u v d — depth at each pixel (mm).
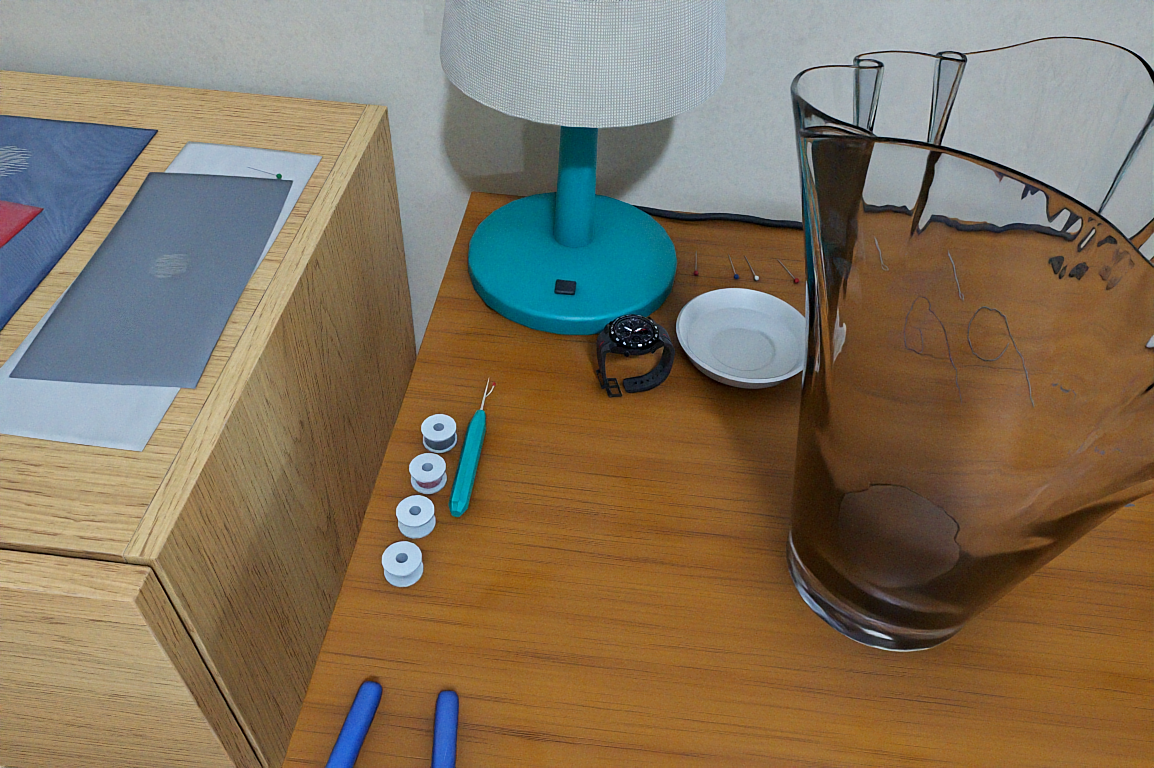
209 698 480
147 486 428
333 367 626
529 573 461
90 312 508
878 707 419
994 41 626
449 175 754
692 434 533
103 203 585
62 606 398
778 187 729
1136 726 418
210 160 625
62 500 420
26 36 702
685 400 553
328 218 585
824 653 437
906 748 406
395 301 779
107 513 416
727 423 541
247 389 481
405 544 457
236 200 591
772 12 628
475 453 504
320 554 641
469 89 481
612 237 625
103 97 680
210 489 449
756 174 722
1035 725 416
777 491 506
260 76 706
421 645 431
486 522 482
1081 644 446
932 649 441
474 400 545
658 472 512
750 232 679
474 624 440
